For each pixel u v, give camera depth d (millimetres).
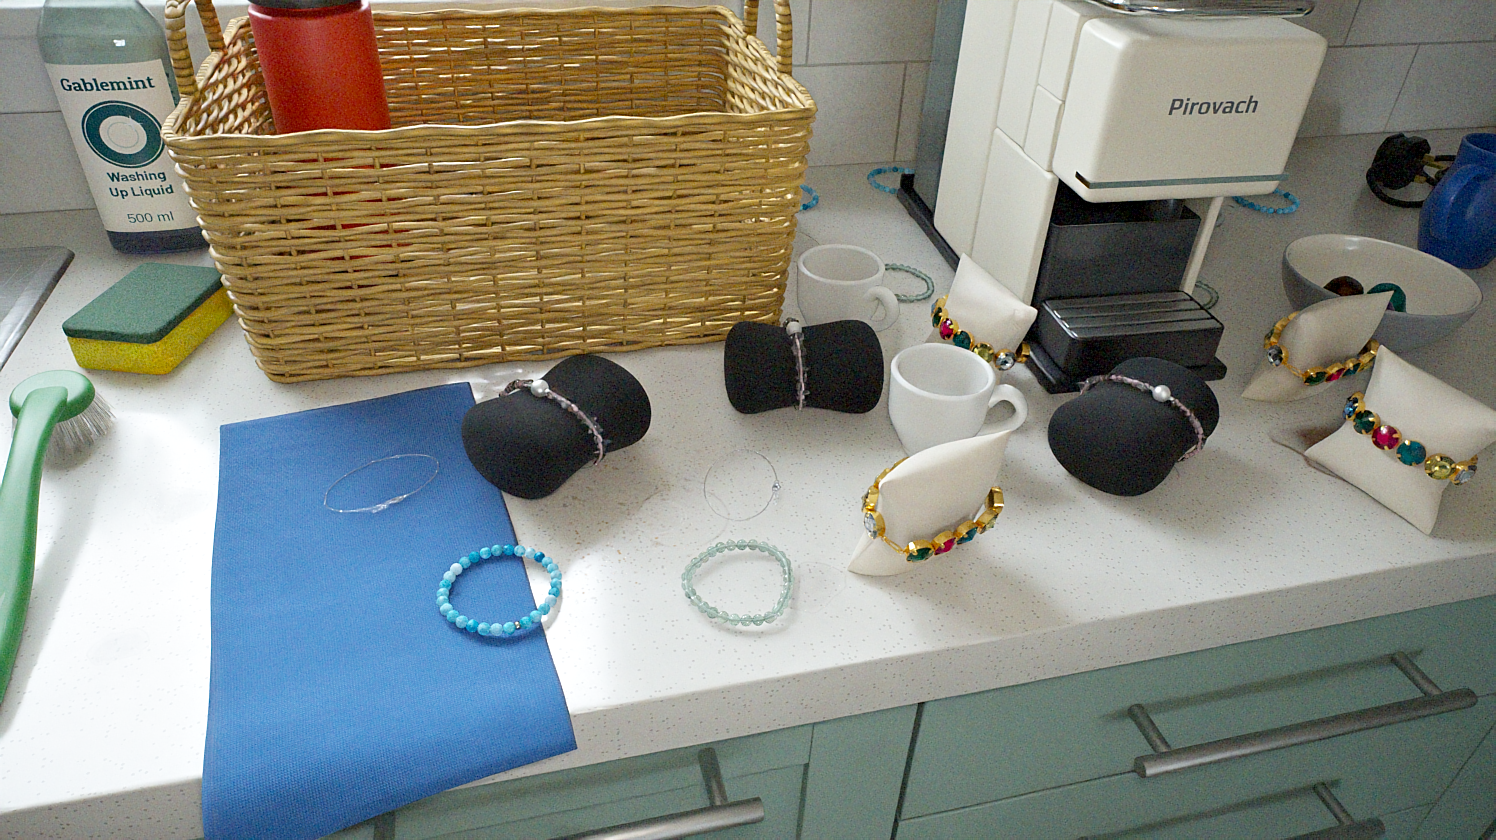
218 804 405
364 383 656
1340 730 591
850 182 967
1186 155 591
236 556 516
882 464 606
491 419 533
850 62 944
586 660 474
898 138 1001
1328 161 1066
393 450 595
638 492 576
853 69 949
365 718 437
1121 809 672
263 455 585
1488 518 587
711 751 518
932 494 482
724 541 545
